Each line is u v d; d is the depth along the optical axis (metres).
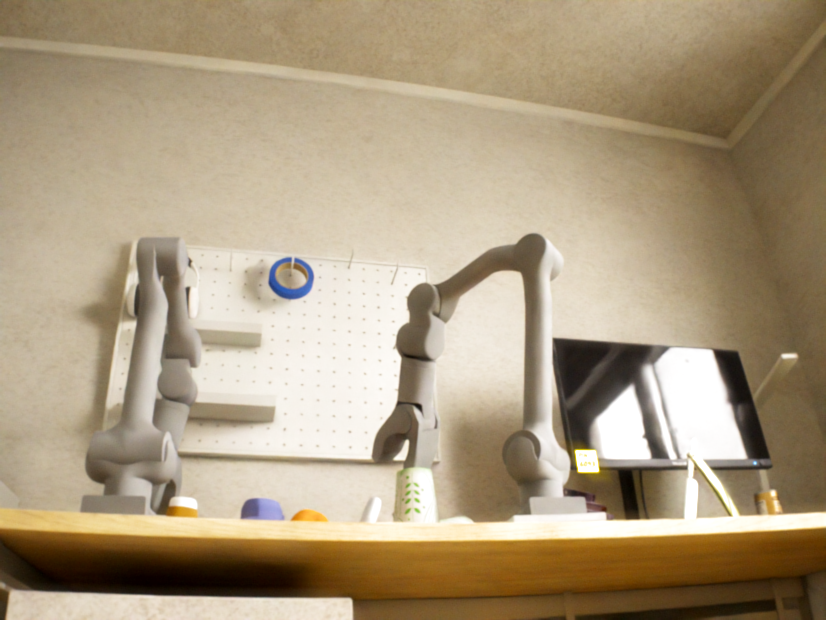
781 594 1.655
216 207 1.903
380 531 0.901
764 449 1.653
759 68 2.276
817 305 2.112
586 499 1.265
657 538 1.008
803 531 1.079
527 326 1.166
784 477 1.943
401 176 2.114
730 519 1.034
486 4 2.031
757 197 2.420
